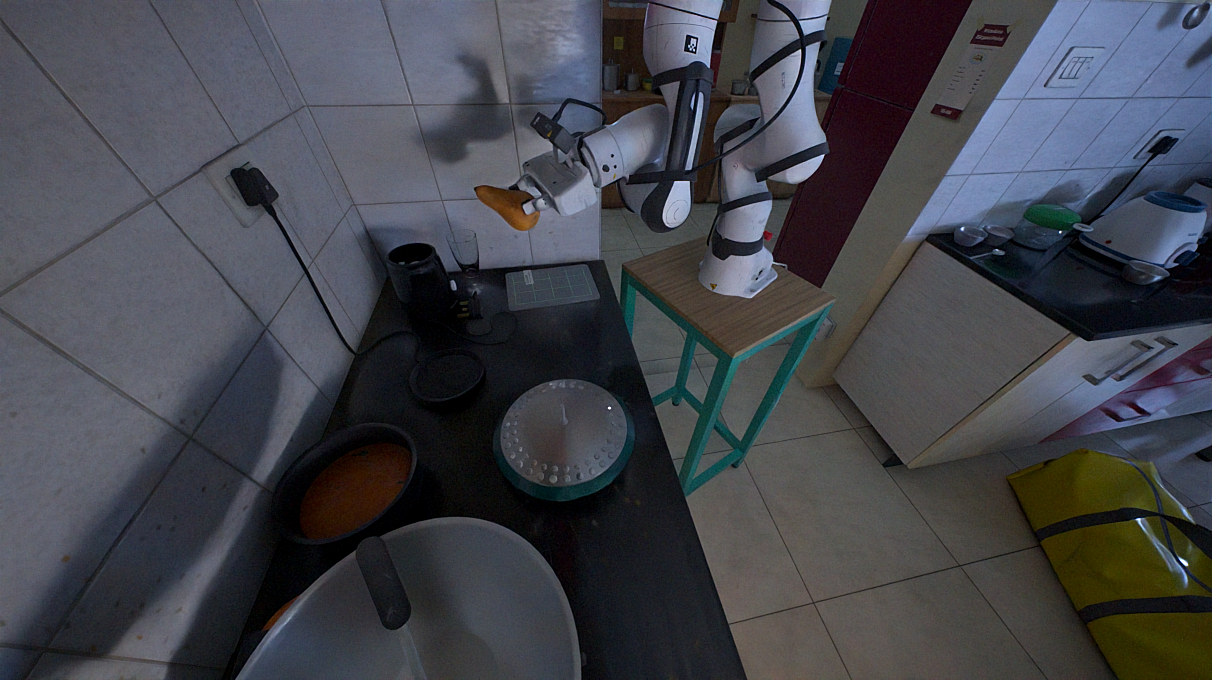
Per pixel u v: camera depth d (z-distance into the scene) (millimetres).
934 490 1536
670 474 632
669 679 445
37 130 330
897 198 1307
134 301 391
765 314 890
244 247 544
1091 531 1226
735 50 3034
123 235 388
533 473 562
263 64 632
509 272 1052
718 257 900
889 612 1228
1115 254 1181
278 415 570
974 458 1649
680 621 486
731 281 919
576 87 801
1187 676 966
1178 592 1047
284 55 679
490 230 987
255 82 608
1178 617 1021
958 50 1073
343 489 574
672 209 654
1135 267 1135
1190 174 1352
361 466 602
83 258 352
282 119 664
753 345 821
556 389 670
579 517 576
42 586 299
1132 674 1067
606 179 650
